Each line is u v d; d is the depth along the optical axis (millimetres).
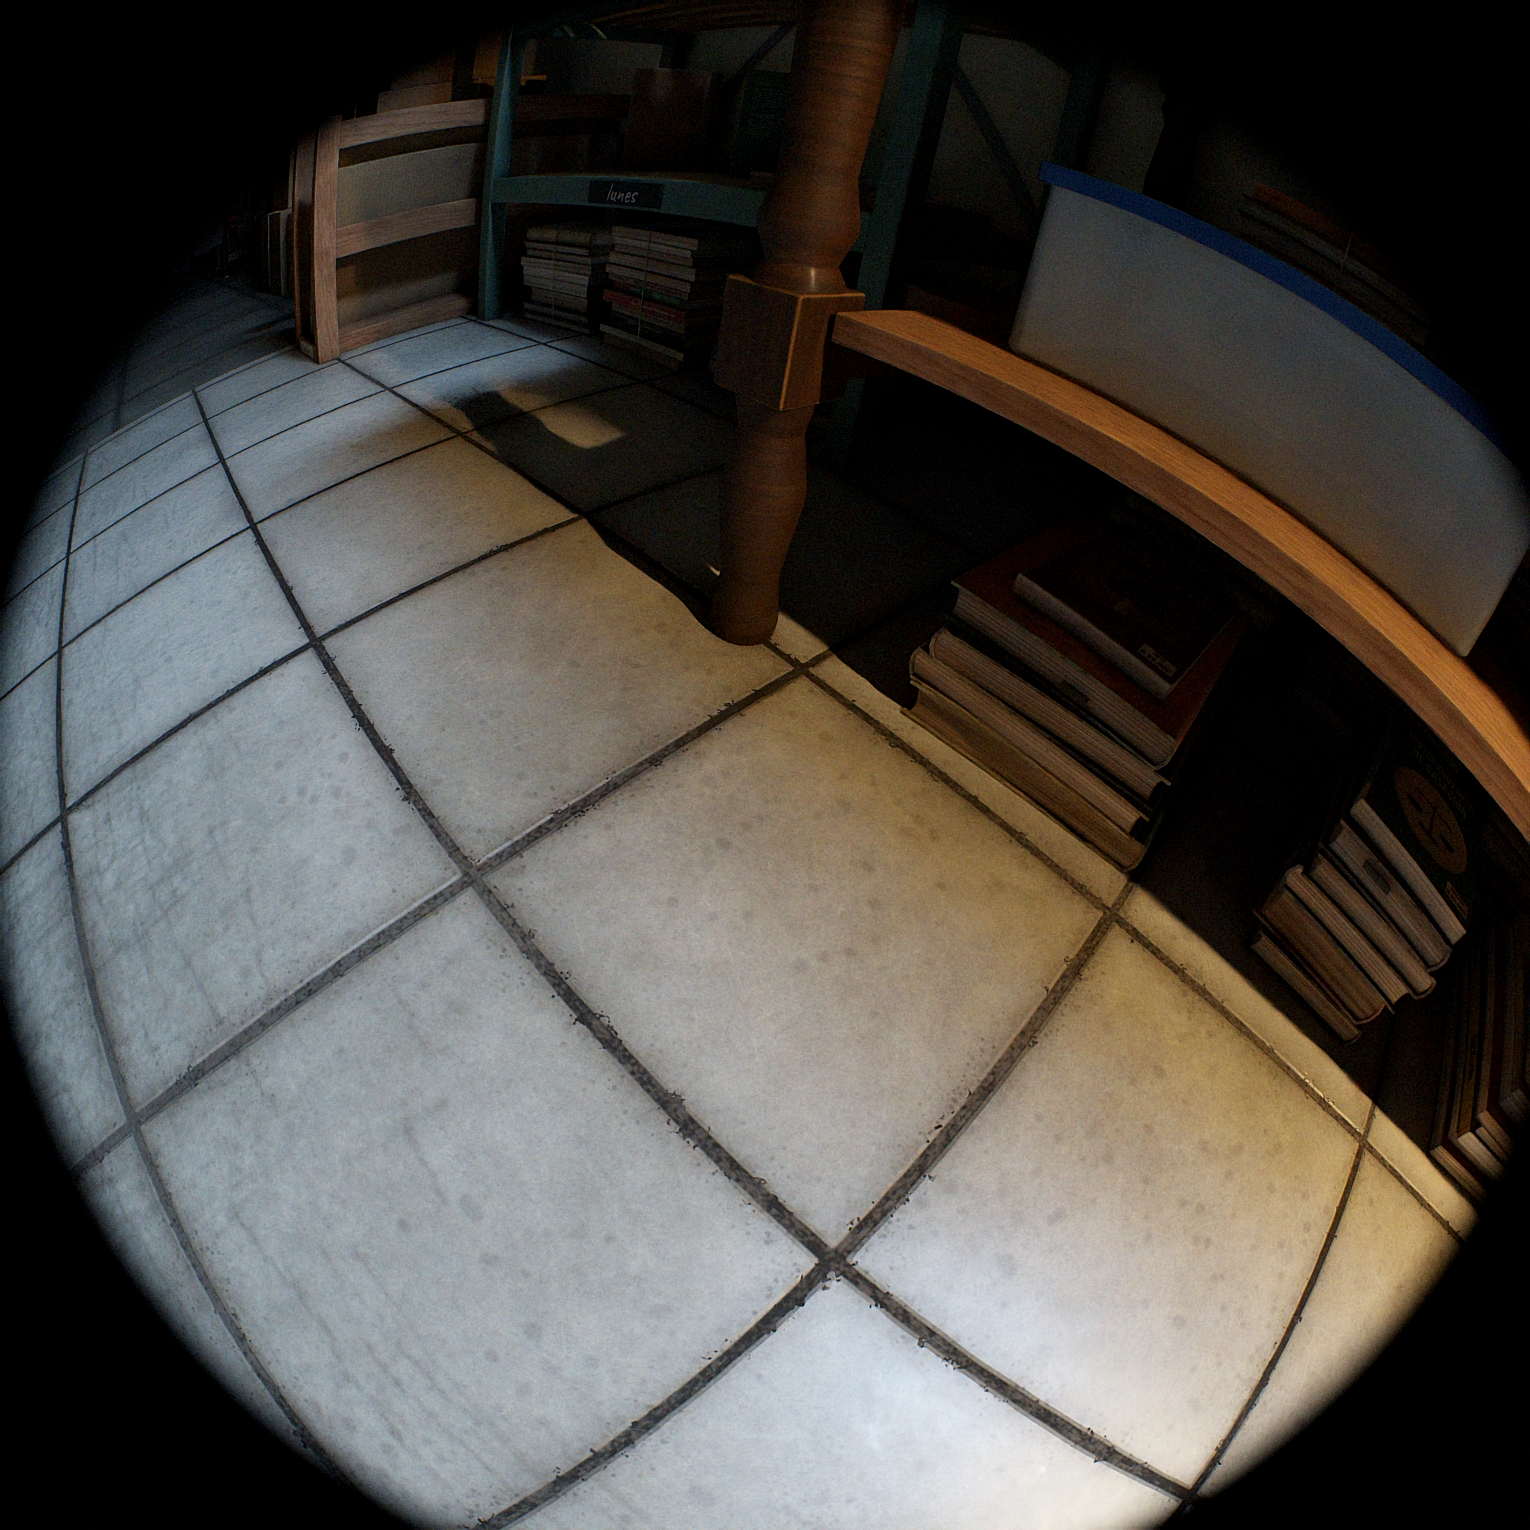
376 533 608
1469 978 423
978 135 725
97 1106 243
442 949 370
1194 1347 268
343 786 424
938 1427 245
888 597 637
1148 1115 365
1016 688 463
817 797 479
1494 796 219
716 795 468
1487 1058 324
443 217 922
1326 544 296
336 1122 295
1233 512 277
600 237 930
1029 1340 277
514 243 1149
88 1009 276
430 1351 233
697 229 869
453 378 891
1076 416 309
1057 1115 361
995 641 466
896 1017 390
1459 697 230
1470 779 577
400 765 443
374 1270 252
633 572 606
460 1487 187
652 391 892
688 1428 235
